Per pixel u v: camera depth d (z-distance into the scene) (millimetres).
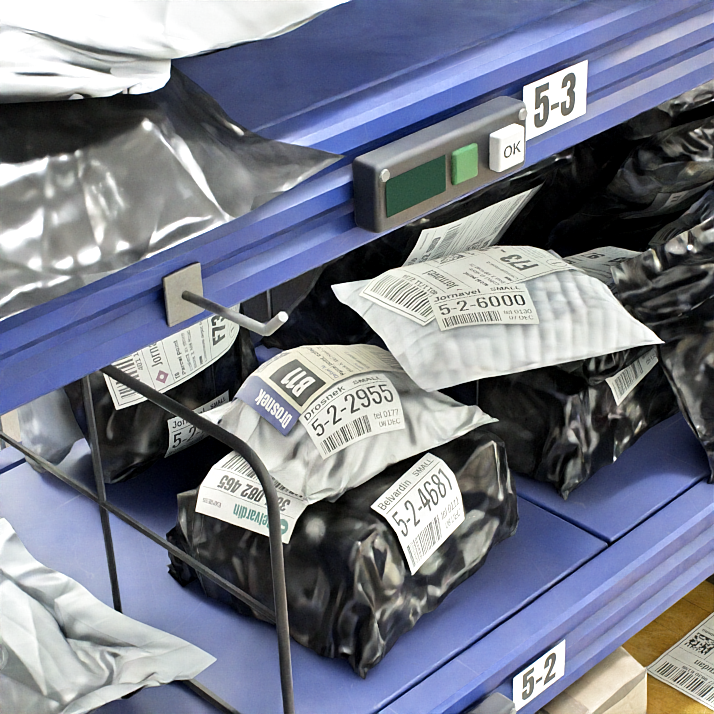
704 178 1213
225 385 1069
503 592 951
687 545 1017
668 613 1243
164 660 846
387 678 890
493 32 746
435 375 914
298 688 886
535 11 769
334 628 887
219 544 931
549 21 755
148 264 608
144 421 1015
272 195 593
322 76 705
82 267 547
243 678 894
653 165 1195
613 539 993
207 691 876
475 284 962
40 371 587
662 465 1058
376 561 886
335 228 676
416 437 930
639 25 777
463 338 922
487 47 727
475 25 755
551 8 772
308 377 936
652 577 995
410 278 973
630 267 1028
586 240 1306
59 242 545
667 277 1032
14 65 531
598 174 1231
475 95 708
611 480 1045
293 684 889
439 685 883
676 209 1296
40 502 1047
